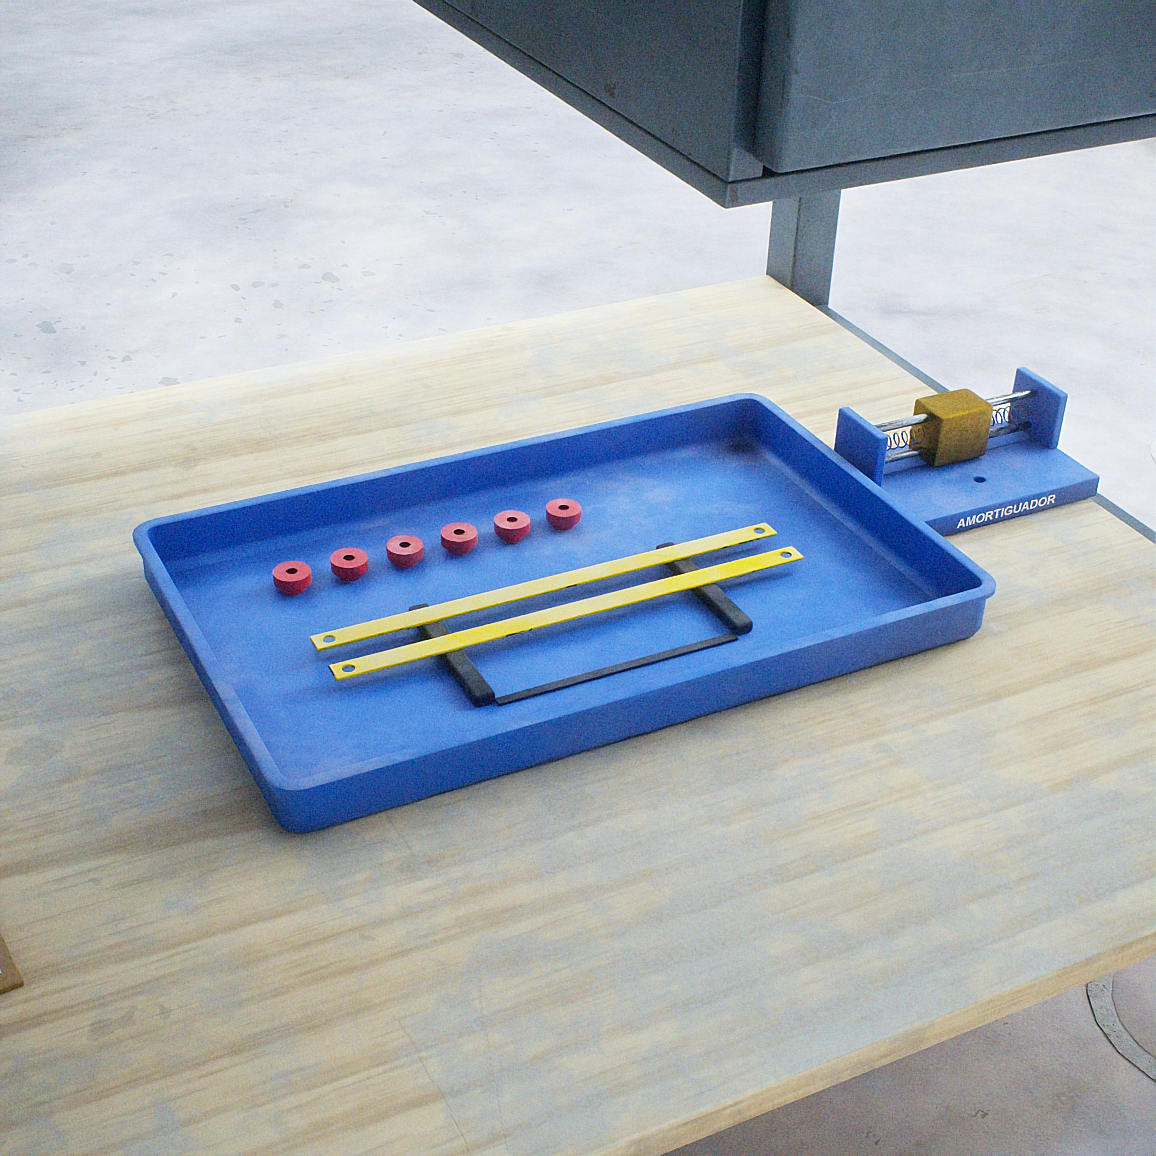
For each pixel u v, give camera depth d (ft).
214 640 3.210
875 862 2.774
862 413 4.053
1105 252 6.620
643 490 3.706
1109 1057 3.310
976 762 2.991
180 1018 2.467
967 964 2.594
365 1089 2.370
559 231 6.653
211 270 6.264
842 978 2.564
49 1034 2.436
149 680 3.125
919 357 5.819
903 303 6.180
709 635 3.264
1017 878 2.752
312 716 3.029
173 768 2.923
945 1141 3.137
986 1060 3.296
